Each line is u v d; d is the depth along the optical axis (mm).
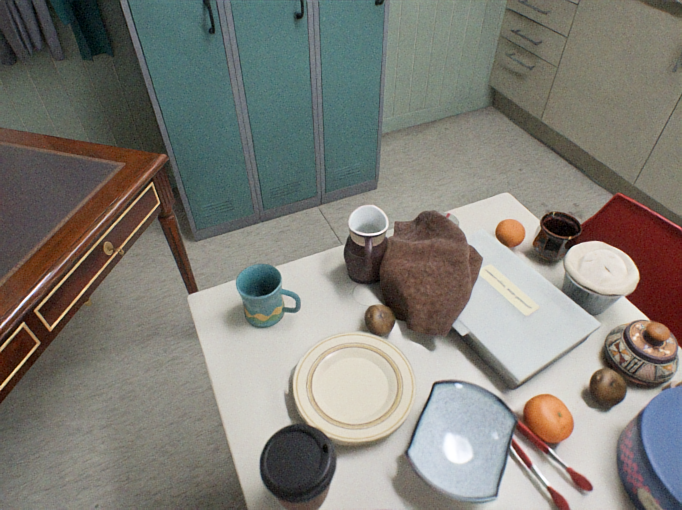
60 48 1635
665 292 967
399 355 759
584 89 2138
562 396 738
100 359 1649
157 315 1781
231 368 781
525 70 2432
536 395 699
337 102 1872
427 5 2241
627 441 644
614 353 751
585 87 2130
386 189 2297
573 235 914
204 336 827
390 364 751
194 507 1310
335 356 768
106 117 1975
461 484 619
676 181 1870
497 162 2442
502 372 744
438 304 802
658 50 1778
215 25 1496
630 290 777
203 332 833
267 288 864
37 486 1352
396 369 743
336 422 683
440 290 817
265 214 2116
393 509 628
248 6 1499
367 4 1656
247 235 2082
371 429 673
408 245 855
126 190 1076
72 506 1313
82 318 1775
